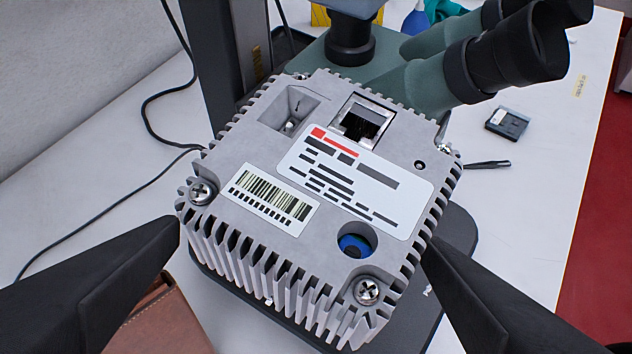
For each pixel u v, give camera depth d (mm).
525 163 658
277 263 110
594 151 1709
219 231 116
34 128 643
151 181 608
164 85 772
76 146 674
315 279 110
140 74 782
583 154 671
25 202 603
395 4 962
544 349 73
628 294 1320
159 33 783
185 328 369
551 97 759
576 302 1303
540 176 641
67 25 625
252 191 119
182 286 524
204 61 397
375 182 124
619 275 1361
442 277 115
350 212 118
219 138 132
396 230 116
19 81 596
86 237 568
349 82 145
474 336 91
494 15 271
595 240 1444
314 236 114
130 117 717
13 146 626
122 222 583
